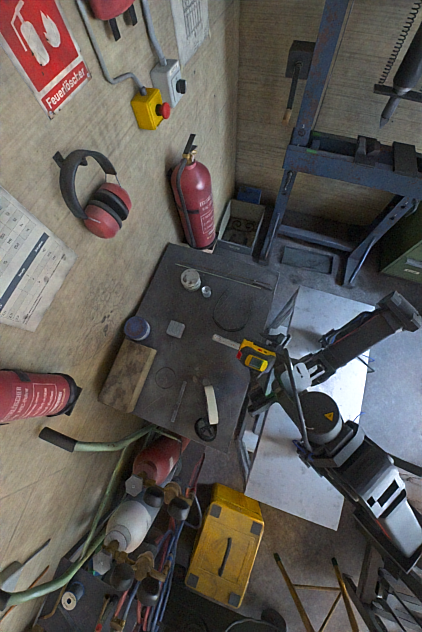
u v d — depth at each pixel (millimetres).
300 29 969
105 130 521
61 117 411
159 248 992
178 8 595
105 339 800
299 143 1128
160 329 889
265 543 1249
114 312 805
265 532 1269
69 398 531
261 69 1178
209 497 1229
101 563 580
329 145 1176
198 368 826
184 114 835
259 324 862
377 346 1584
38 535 719
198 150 1059
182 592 1046
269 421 800
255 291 910
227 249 1968
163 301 930
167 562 656
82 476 916
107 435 1042
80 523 1019
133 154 643
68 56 378
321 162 1131
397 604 911
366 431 1406
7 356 458
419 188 1051
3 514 547
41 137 390
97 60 435
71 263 550
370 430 1406
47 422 629
